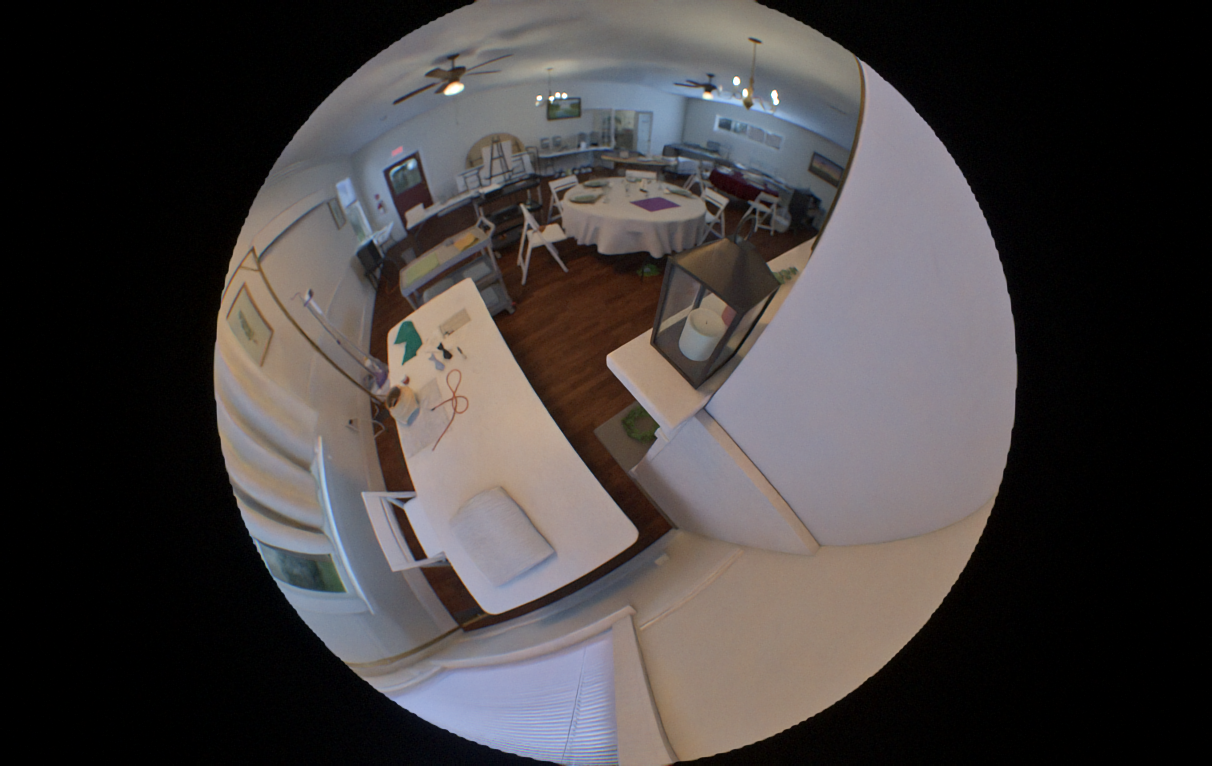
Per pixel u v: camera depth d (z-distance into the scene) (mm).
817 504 288
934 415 76
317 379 889
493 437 916
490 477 832
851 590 118
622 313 2253
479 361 1098
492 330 1195
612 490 1495
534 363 1962
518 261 2597
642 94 3656
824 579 202
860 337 152
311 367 820
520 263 2671
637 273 2569
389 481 1331
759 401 331
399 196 2809
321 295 1058
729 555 573
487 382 1042
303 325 744
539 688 187
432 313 1273
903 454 121
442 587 959
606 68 1765
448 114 1934
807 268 173
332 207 973
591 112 3789
